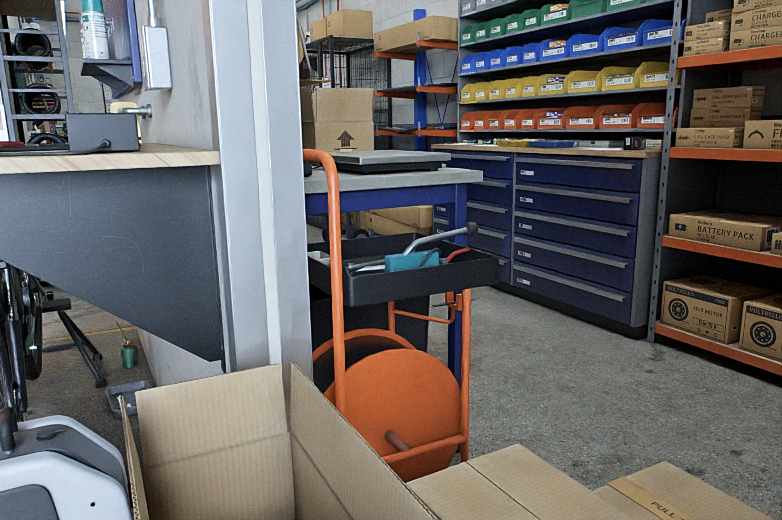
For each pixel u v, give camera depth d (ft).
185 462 2.515
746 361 8.056
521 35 12.206
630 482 3.947
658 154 8.939
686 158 9.244
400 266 4.093
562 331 9.970
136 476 1.916
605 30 10.251
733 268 9.638
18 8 13.400
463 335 4.141
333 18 18.773
